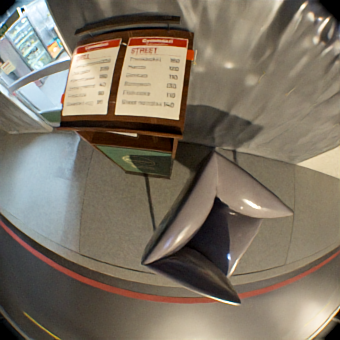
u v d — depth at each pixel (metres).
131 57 0.364
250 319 1.079
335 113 0.412
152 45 0.350
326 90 0.328
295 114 0.645
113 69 0.374
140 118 0.422
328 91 0.322
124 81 0.387
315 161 1.197
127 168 1.252
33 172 1.384
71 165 1.414
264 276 1.168
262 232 1.293
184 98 0.401
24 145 1.467
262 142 1.124
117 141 0.668
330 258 1.177
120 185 1.382
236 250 0.813
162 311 1.177
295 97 0.523
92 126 0.433
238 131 1.056
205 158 0.753
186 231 0.654
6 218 1.299
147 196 1.365
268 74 0.467
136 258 1.235
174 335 1.058
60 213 1.297
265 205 0.677
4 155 1.430
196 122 1.075
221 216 0.862
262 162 1.458
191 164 1.436
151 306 1.193
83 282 1.222
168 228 0.625
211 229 0.838
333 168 1.167
